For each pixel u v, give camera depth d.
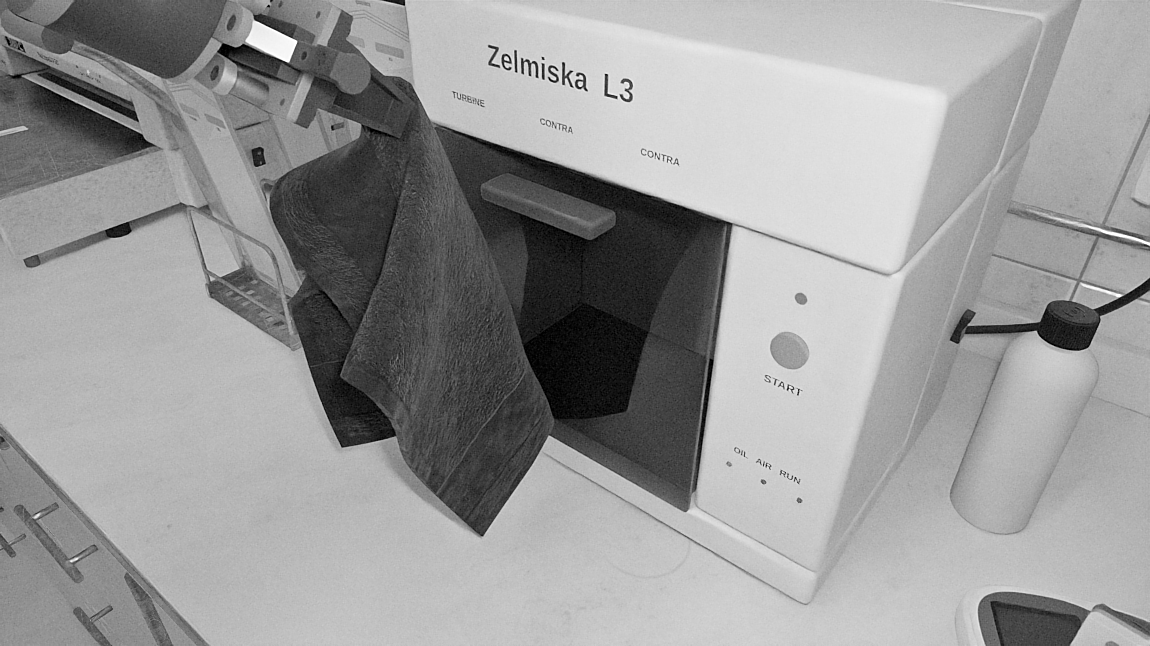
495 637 0.465
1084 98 0.579
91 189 0.827
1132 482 0.572
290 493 0.558
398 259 0.362
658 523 0.537
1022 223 0.644
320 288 0.434
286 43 0.278
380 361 0.354
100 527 0.531
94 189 0.830
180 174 0.873
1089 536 0.531
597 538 0.526
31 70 1.071
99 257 0.830
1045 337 0.462
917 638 0.466
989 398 0.502
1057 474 0.578
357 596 0.488
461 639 0.464
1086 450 0.599
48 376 0.664
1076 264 0.632
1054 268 0.644
